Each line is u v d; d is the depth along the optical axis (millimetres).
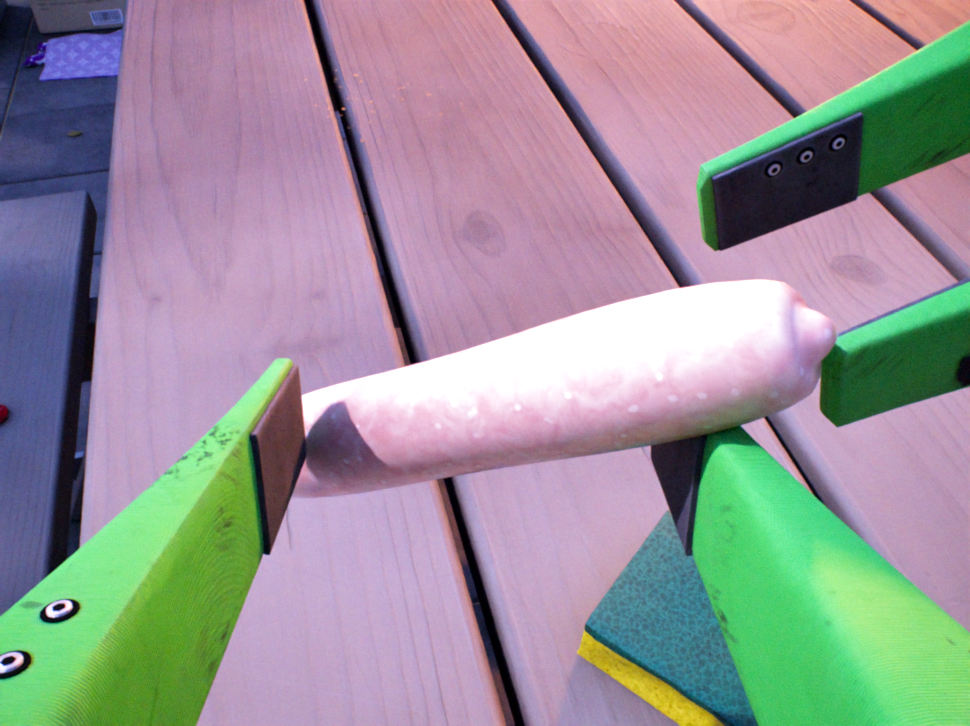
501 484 333
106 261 426
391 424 146
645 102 551
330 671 279
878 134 156
